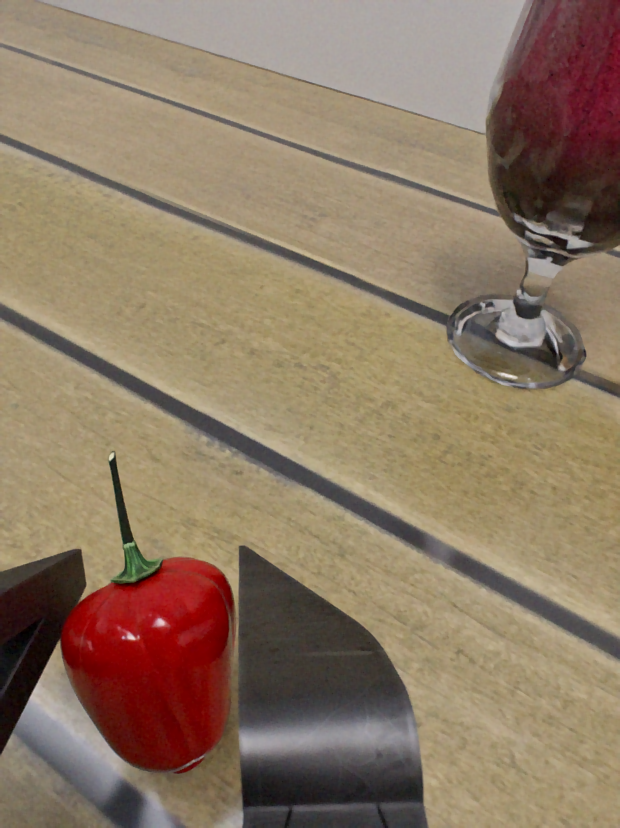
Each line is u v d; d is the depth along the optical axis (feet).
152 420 0.808
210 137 1.348
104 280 0.999
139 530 0.699
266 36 1.557
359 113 1.465
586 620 0.652
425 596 0.662
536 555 0.701
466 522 0.726
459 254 1.093
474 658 0.621
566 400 0.866
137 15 1.728
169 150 1.300
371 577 0.674
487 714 0.586
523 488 0.762
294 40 1.524
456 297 1.011
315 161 1.297
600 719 0.587
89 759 0.546
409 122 1.444
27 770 0.538
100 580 0.658
